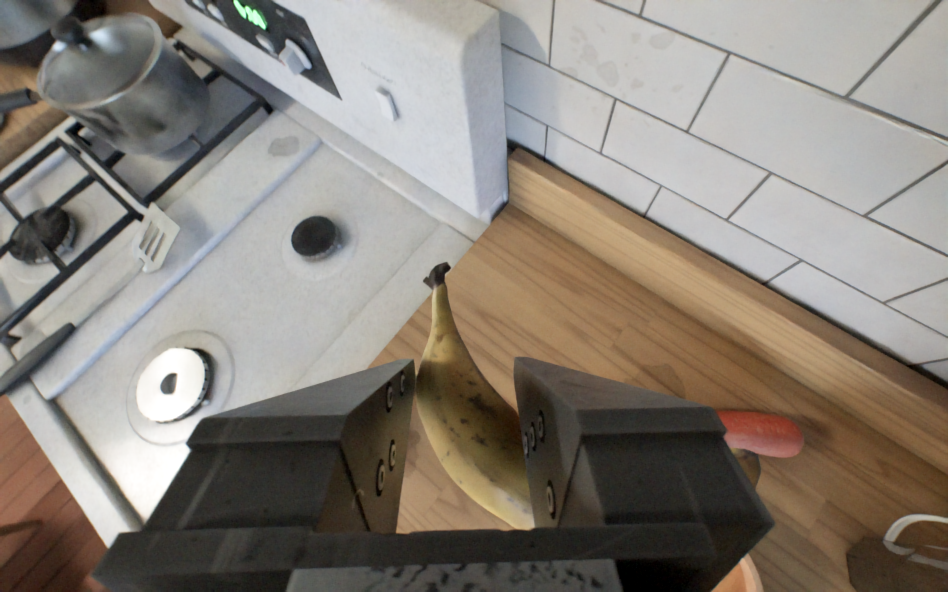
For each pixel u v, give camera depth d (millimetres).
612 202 405
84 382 537
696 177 323
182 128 607
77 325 555
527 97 379
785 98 234
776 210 299
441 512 405
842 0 186
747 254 354
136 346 548
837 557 358
